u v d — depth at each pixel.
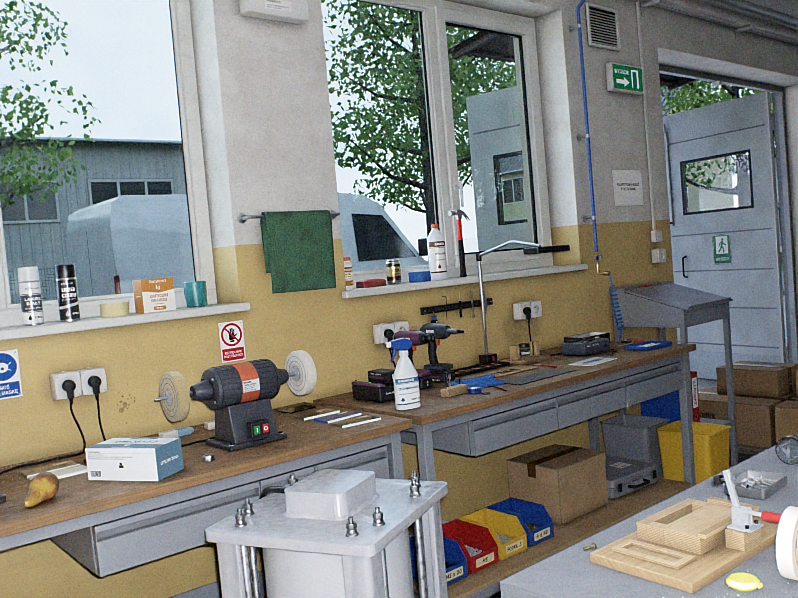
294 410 2.907
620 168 4.557
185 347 2.805
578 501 3.457
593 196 4.270
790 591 1.176
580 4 4.202
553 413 3.119
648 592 1.219
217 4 2.904
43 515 1.846
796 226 6.616
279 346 3.057
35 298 2.560
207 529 1.742
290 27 3.110
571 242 4.330
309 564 1.684
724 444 3.915
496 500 3.838
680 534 1.327
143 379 2.703
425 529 1.964
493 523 3.282
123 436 2.654
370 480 1.857
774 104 6.642
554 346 4.142
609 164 4.487
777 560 1.187
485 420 2.867
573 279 4.255
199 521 2.136
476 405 2.796
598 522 3.374
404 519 1.707
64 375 2.482
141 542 2.030
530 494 3.500
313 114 3.176
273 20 3.060
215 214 3.034
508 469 3.590
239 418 2.393
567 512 3.406
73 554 2.119
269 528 1.716
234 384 2.372
